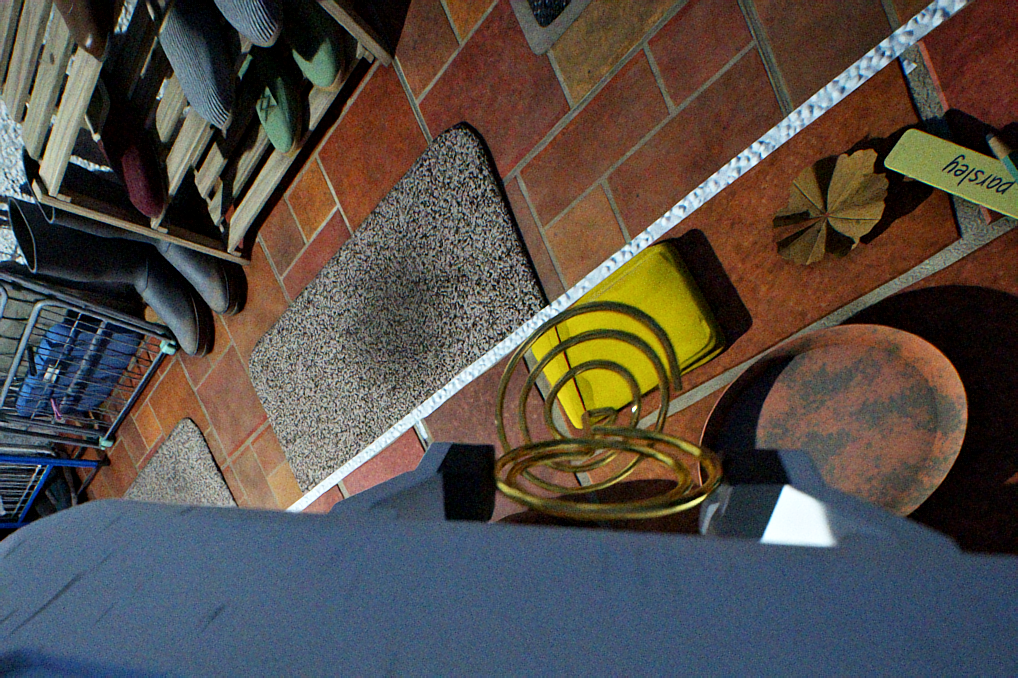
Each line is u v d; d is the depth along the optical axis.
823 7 0.657
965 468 0.289
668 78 0.755
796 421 0.319
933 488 0.283
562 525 0.394
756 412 0.328
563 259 0.898
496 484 0.103
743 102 0.721
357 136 1.024
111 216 0.987
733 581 0.060
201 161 1.231
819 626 0.054
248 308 1.304
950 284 0.271
